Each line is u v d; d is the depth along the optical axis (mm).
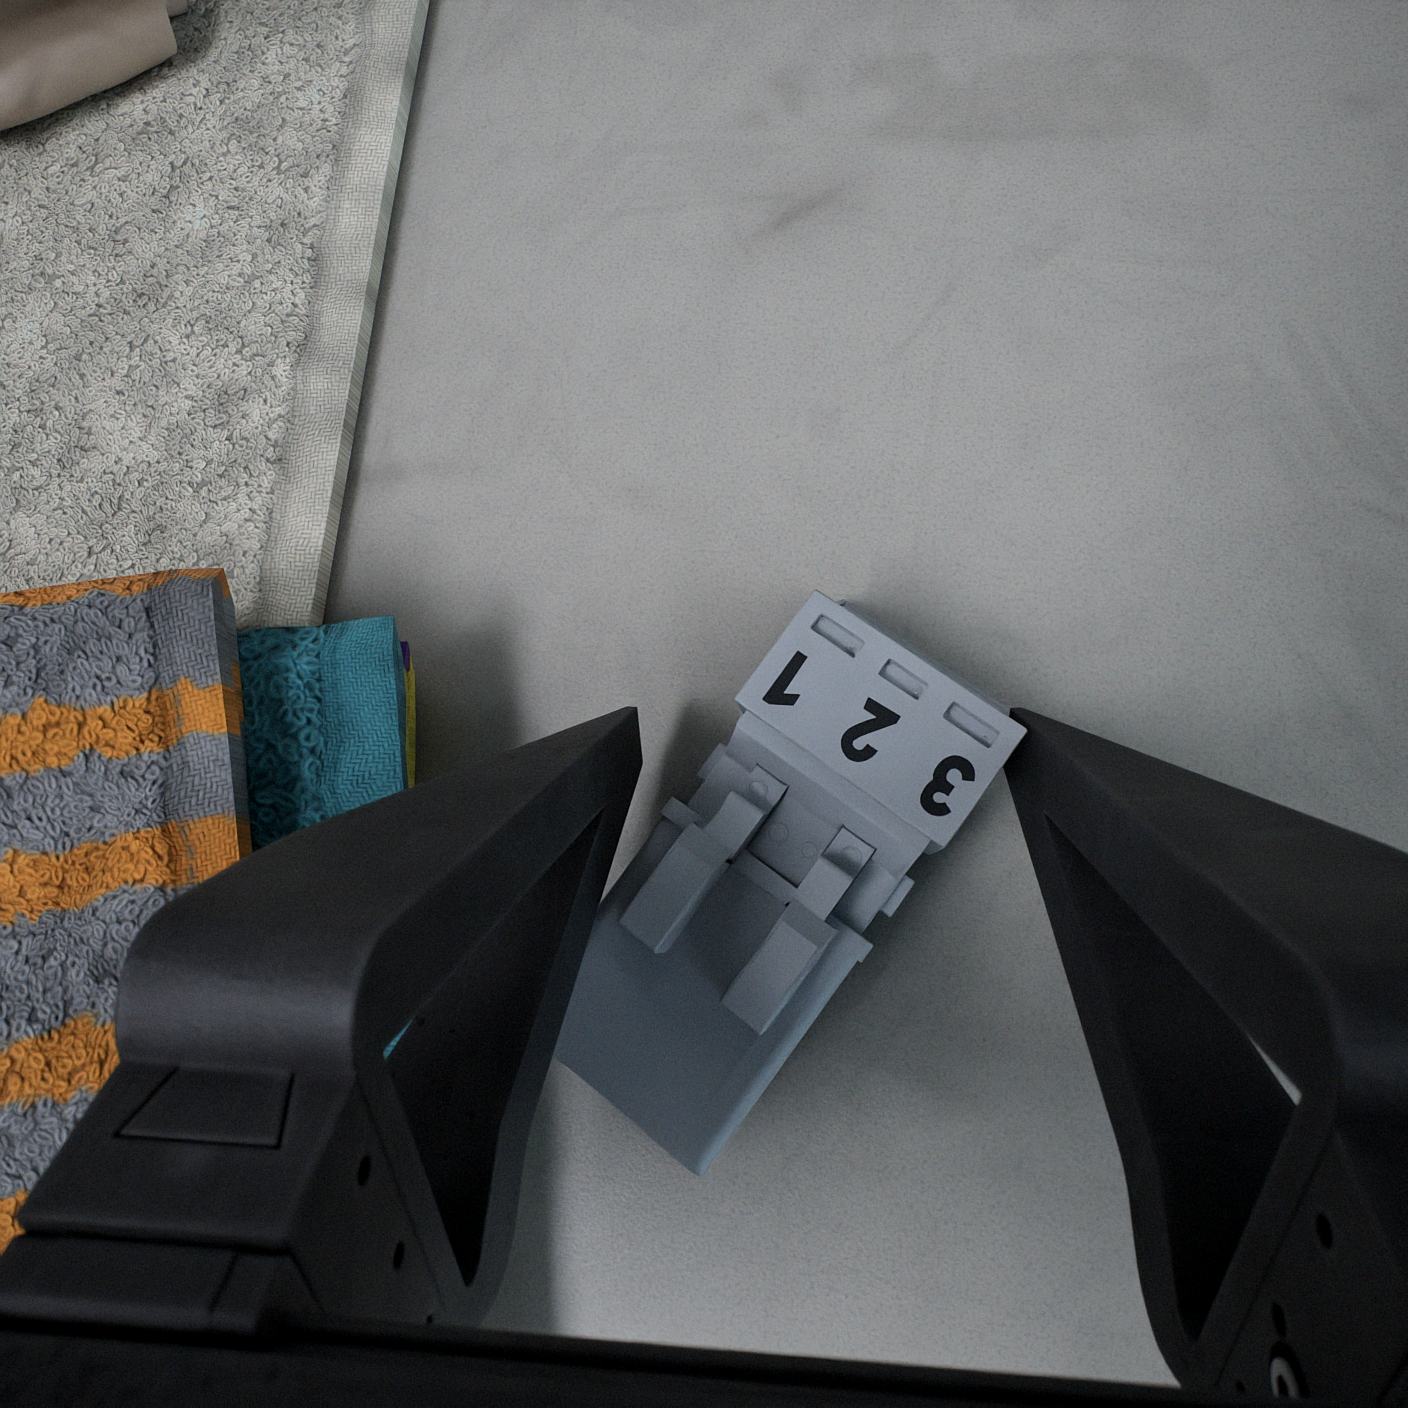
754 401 166
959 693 128
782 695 131
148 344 180
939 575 156
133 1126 72
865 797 129
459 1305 96
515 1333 63
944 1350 135
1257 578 149
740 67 179
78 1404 59
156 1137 71
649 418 168
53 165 191
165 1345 61
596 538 165
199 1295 63
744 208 173
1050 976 143
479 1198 102
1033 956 144
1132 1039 104
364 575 170
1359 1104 65
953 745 127
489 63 187
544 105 183
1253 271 158
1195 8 169
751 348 168
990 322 163
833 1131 143
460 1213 102
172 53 187
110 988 124
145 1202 67
